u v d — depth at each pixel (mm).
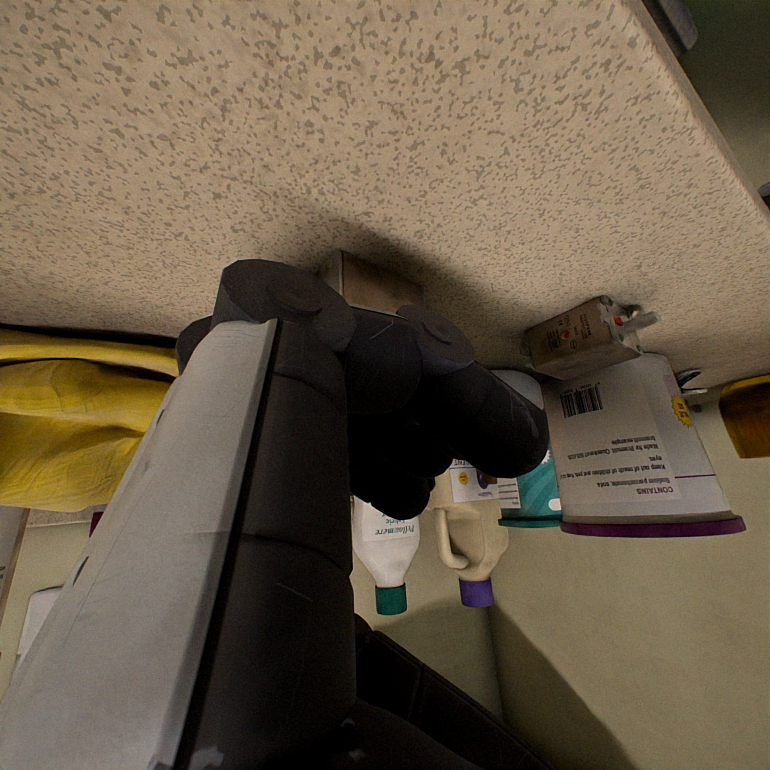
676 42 190
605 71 93
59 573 449
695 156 120
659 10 177
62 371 165
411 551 590
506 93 96
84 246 136
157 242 137
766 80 519
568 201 133
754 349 311
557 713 658
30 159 104
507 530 715
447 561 629
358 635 102
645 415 275
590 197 132
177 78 87
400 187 121
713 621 500
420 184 120
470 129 104
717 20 576
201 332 71
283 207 125
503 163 115
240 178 113
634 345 210
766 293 216
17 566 433
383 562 564
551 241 153
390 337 57
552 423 330
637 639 568
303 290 51
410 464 104
